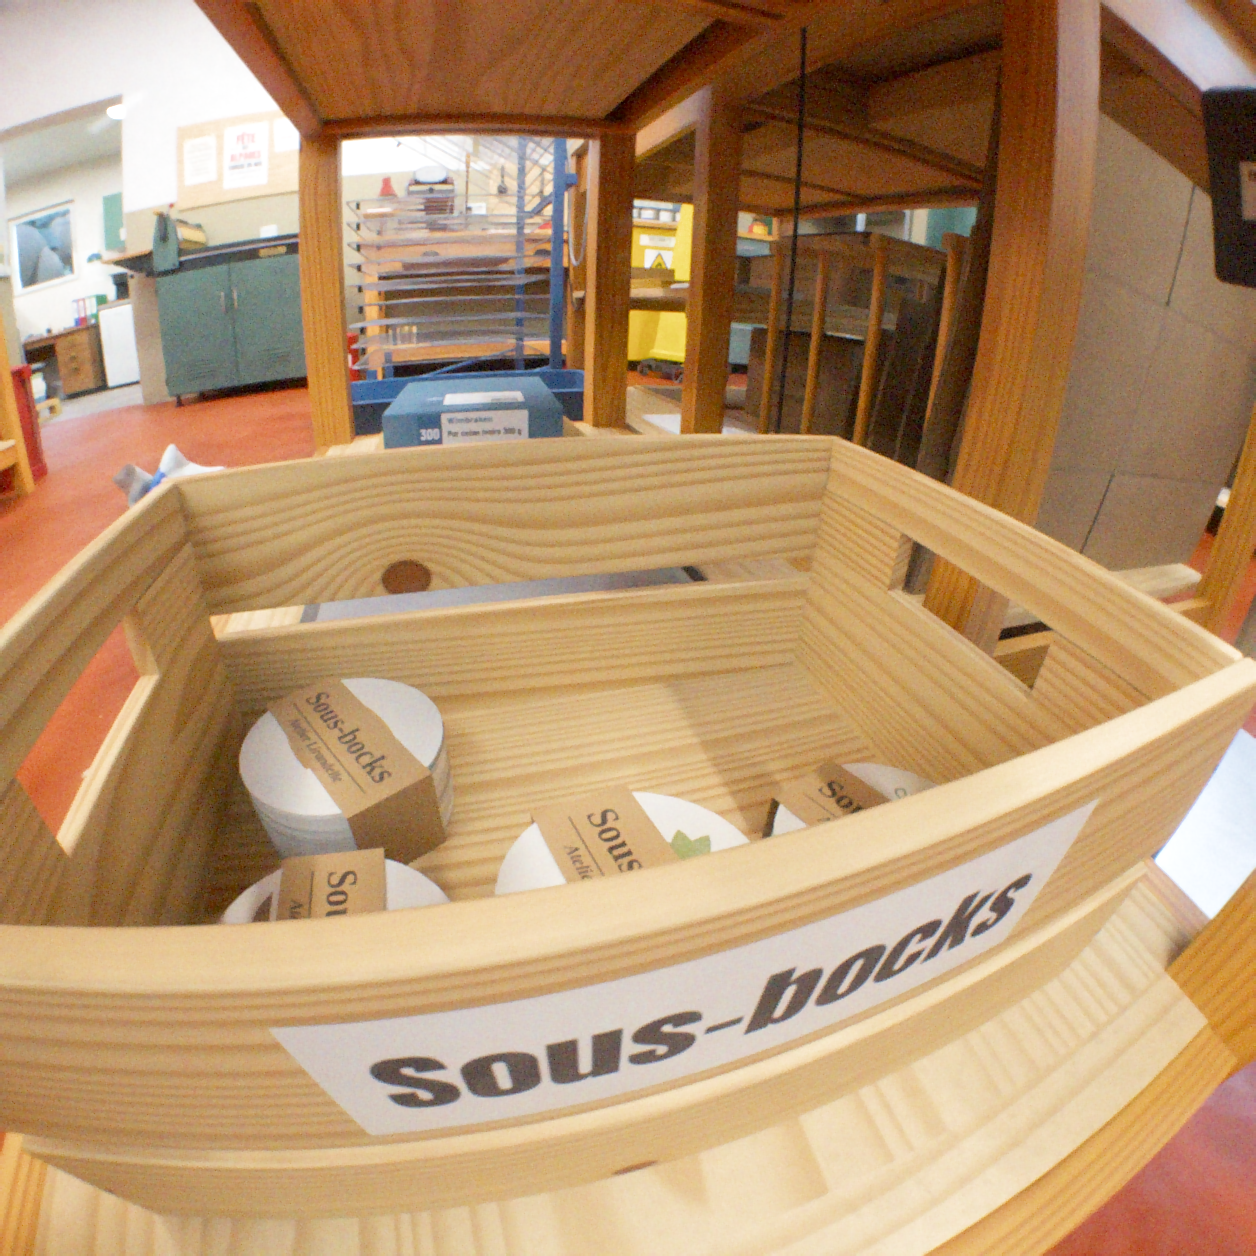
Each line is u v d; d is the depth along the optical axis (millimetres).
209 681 264
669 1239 130
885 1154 149
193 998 56
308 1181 99
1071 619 193
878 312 623
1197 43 268
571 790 295
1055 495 598
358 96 614
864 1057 142
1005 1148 142
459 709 345
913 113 674
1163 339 506
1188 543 773
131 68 2044
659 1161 148
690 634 365
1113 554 706
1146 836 138
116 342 4549
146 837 177
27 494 1468
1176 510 705
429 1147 103
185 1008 56
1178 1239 166
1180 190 392
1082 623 188
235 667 291
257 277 2646
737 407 1588
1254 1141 198
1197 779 135
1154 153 363
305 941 63
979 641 504
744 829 275
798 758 320
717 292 895
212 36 2135
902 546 289
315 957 62
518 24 453
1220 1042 152
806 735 337
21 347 3947
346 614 452
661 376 3345
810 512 348
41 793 464
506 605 325
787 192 1420
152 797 188
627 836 217
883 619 306
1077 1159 131
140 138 2312
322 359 899
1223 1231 158
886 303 1080
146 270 2409
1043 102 283
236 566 267
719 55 509
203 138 2462
